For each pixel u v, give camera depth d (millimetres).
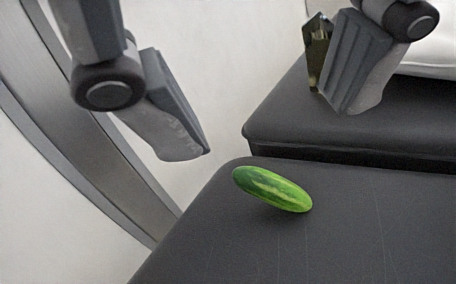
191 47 357
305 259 146
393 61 53
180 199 383
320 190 188
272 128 249
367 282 122
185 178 387
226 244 168
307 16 808
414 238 135
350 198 175
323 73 74
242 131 275
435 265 116
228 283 143
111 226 283
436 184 162
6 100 174
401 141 197
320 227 162
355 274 129
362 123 220
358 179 187
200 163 414
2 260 176
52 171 220
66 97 219
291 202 162
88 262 256
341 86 70
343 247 145
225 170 232
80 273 247
